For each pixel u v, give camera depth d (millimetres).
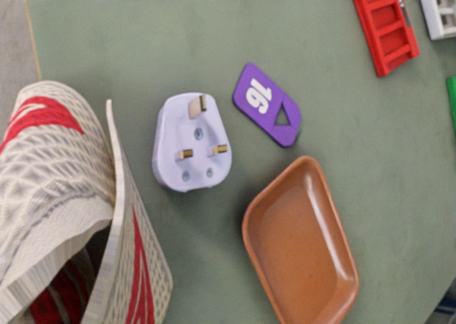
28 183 60
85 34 223
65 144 103
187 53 254
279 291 269
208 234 253
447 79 404
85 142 132
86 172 101
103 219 68
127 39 236
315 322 282
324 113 304
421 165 366
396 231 340
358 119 322
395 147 345
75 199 65
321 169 279
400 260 342
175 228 243
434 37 385
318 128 300
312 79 301
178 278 242
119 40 233
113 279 73
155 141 233
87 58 223
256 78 273
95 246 220
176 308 240
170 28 249
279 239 272
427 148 374
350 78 321
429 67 389
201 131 231
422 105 374
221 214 258
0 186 59
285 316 267
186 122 225
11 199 53
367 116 328
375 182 328
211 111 233
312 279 283
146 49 241
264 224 267
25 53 983
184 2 255
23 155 73
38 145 85
